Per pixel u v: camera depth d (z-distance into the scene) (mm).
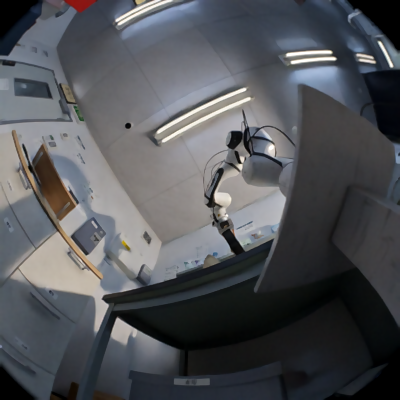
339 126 128
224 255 1183
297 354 408
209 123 1690
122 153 1826
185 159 1863
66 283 441
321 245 200
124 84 1469
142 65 1375
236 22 1057
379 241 92
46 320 259
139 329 549
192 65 1396
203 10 973
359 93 1196
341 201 169
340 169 150
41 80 826
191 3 897
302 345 439
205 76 1455
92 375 197
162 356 734
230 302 497
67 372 268
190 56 1341
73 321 363
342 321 390
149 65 1381
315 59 1087
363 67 856
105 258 1212
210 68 1409
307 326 521
